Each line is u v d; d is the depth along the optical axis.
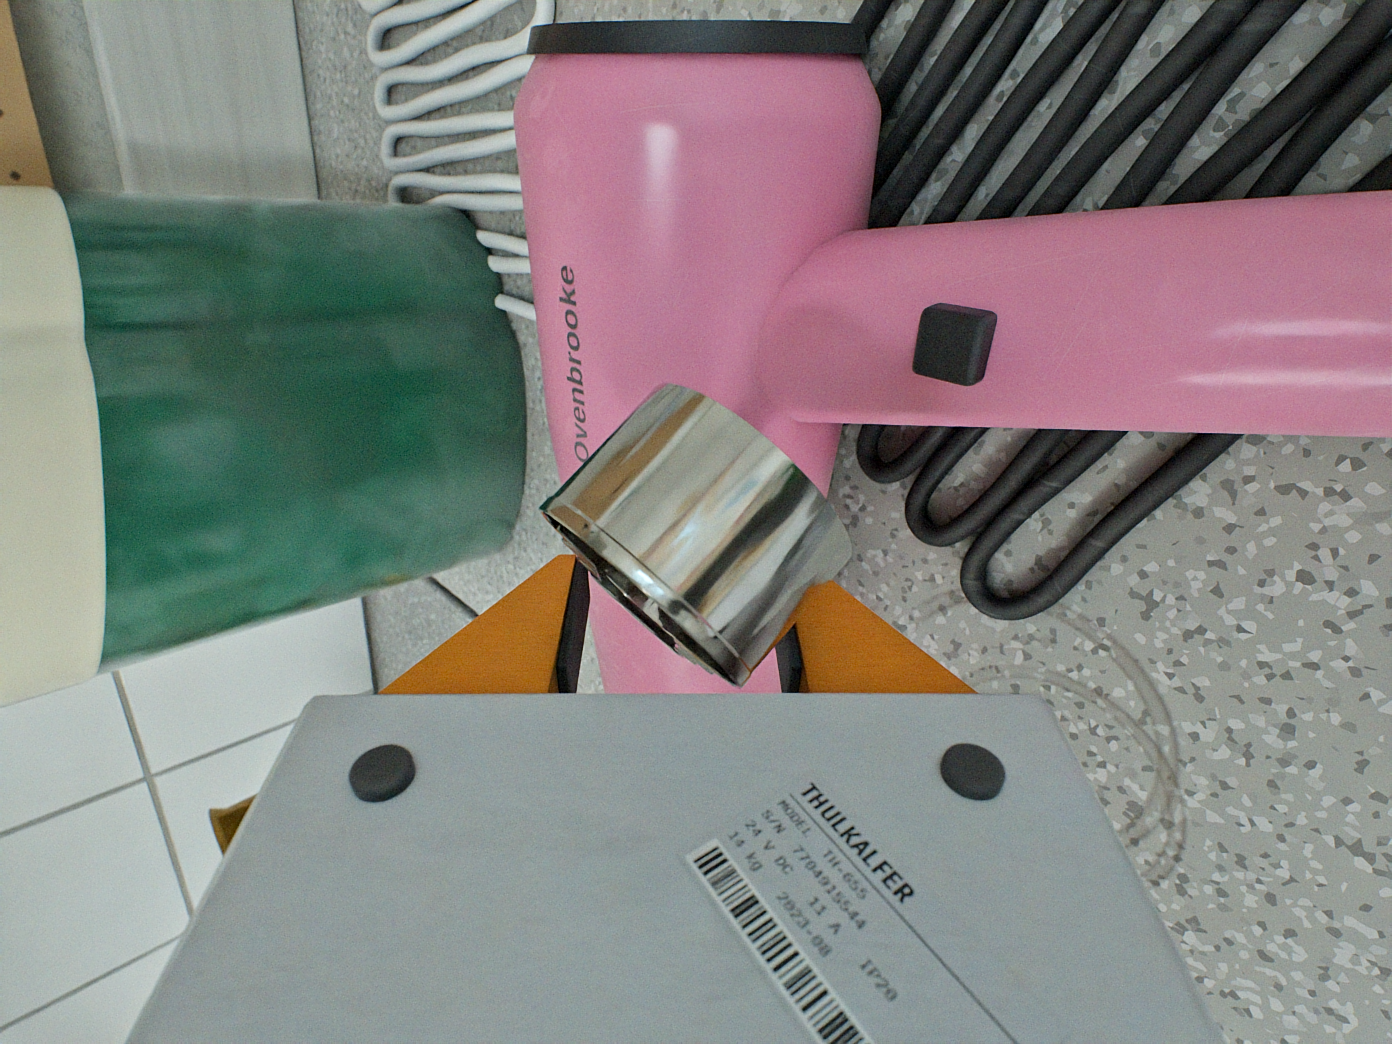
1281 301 0.106
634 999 0.059
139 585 0.259
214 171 0.395
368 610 0.570
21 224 0.224
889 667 0.118
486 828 0.071
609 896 0.066
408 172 0.349
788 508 0.086
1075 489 0.179
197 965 0.061
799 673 0.121
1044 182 0.167
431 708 0.083
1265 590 0.158
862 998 0.059
